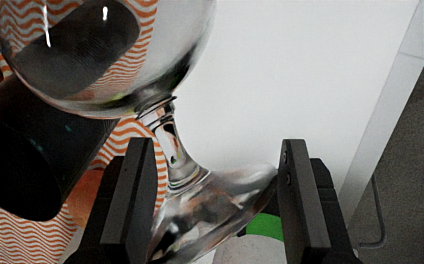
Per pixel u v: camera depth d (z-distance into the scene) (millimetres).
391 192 1419
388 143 1298
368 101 376
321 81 377
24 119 245
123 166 97
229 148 462
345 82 370
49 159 249
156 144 490
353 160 427
